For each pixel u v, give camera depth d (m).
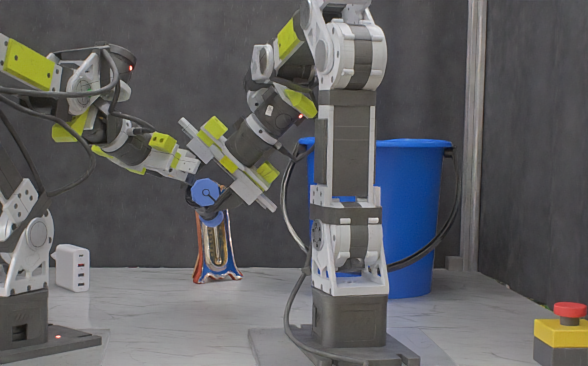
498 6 1.978
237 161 1.579
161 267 2.115
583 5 1.574
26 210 1.250
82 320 1.528
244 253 2.070
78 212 2.027
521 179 1.832
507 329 1.524
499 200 1.966
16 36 1.986
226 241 1.905
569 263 1.616
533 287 1.777
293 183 2.060
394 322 1.558
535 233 1.771
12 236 1.236
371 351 1.269
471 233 2.077
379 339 1.293
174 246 2.046
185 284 1.857
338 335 1.282
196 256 2.051
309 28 1.345
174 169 1.457
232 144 1.582
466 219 2.066
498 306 1.705
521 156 1.835
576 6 1.598
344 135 1.311
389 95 2.068
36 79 1.256
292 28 1.413
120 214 2.031
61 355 1.259
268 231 2.067
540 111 1.755
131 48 2.009
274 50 1.503
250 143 1.573
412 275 1.763
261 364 1.234
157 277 1.928
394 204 1.729
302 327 1.411
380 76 1.289
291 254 2.071
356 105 1.309
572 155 1.608
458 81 2.081
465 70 2.080
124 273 1.966
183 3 2.009
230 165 1.582
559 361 1.269
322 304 1.289
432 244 1.720
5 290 1.230
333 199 1.318
